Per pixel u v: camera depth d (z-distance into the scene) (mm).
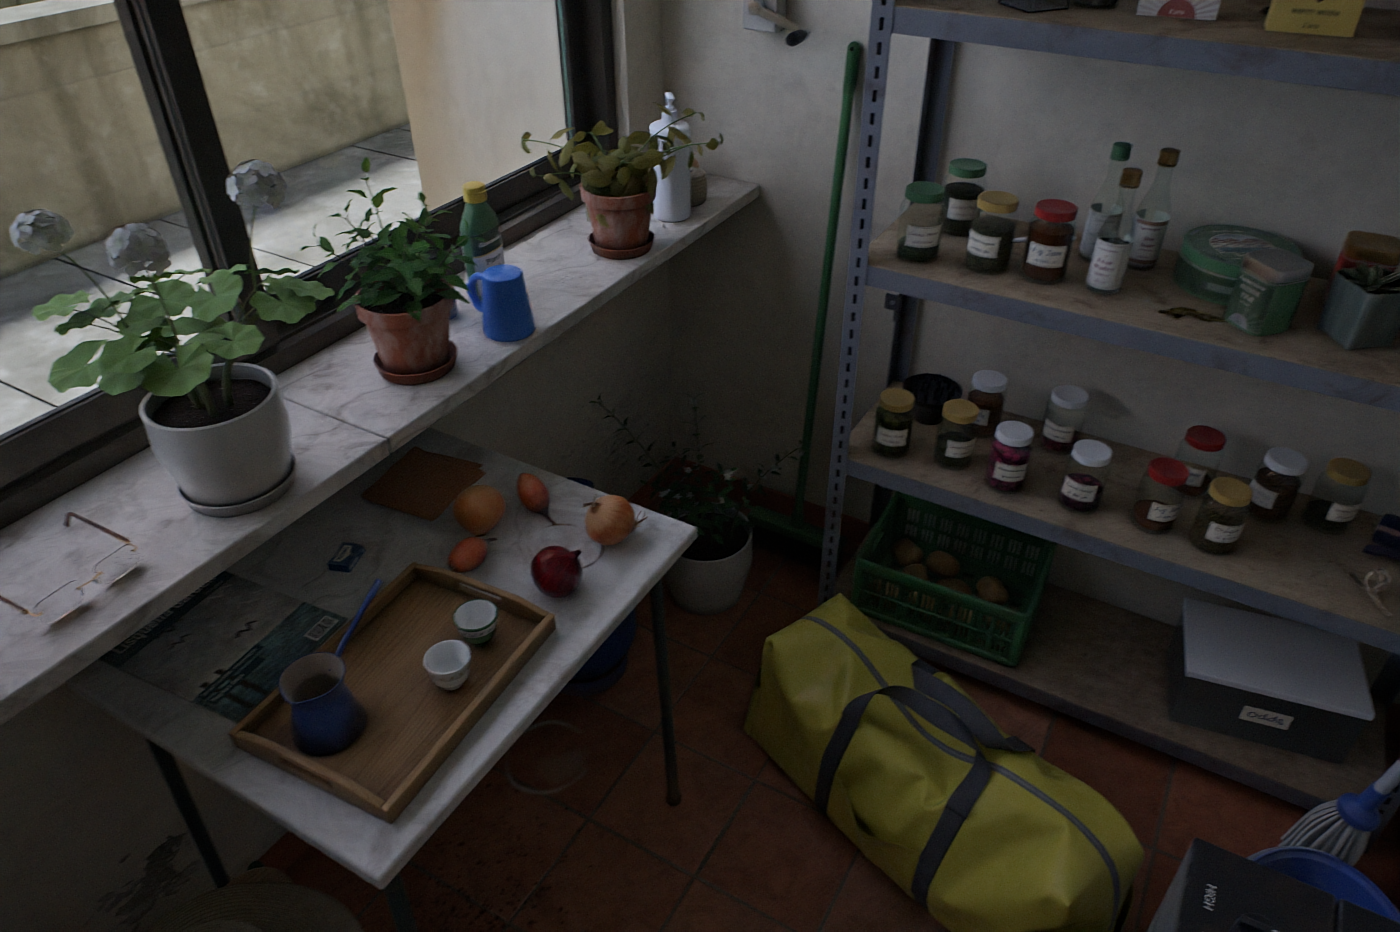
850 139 2111
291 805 1190
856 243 1810
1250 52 1352
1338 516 1854
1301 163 1712
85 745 1451
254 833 1821
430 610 1445
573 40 2076
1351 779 1961
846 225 2223
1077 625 2307
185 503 1321
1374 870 1910
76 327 1184
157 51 1292
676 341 2664
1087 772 2096
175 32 1299
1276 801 2036
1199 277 1696
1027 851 1634
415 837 1155
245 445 1236
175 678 1347
